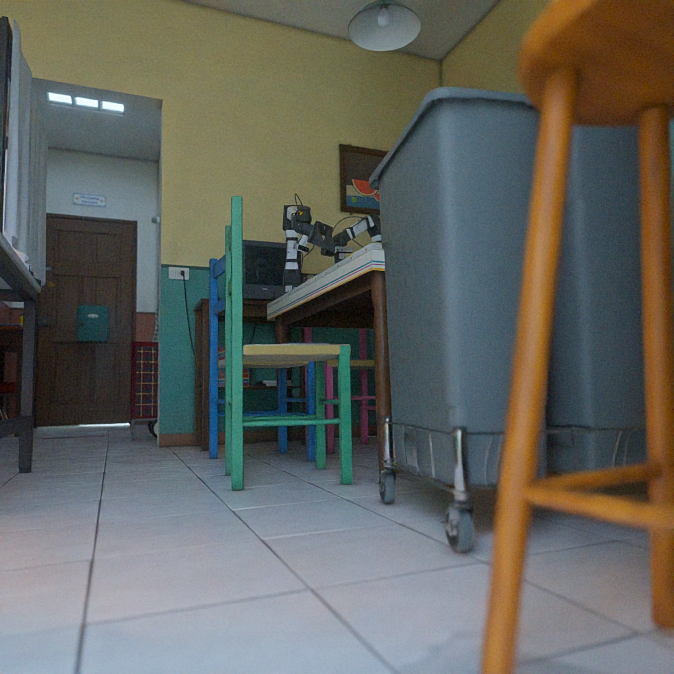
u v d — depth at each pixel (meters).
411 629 0.702
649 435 0.657
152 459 2.569
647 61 0.540
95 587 0.877
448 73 4.025
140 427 5.044
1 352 4.731
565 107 0.543
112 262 5.564
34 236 2.039
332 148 3.735
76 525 1.297
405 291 1.303
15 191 1.582
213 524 1.281
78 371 5.368
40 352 5.251
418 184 1.195
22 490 1.790
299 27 3.712
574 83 0.547
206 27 3.486
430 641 0.668
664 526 0.408
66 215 5.434
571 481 0.568
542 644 0.655
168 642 0.678
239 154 3.491
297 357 1.925
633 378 1.132
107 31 3.260
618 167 1.155
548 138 0.546
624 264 1.144
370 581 0.881
